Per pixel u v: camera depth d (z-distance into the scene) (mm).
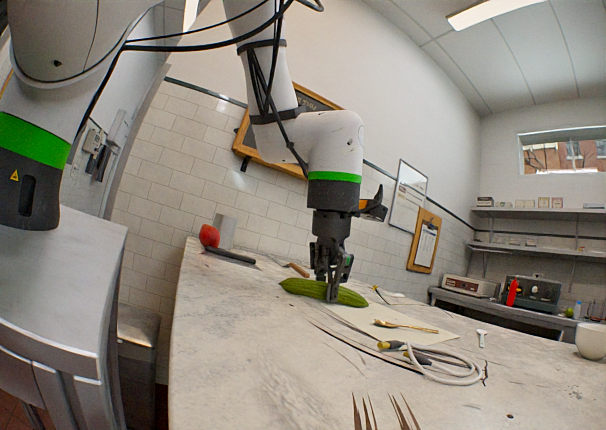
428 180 1616
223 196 996
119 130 2148
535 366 180
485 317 1654
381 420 117
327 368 190
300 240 1164
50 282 78
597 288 697
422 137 1588
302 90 1132
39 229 125
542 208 1231
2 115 59
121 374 520
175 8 1579
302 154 455
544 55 896
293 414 114
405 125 1500
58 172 154
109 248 202
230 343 191
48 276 81
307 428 102
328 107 1211
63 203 1422
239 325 239
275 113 414
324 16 1199
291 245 1144
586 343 147
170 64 838
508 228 1695
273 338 231
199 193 949
